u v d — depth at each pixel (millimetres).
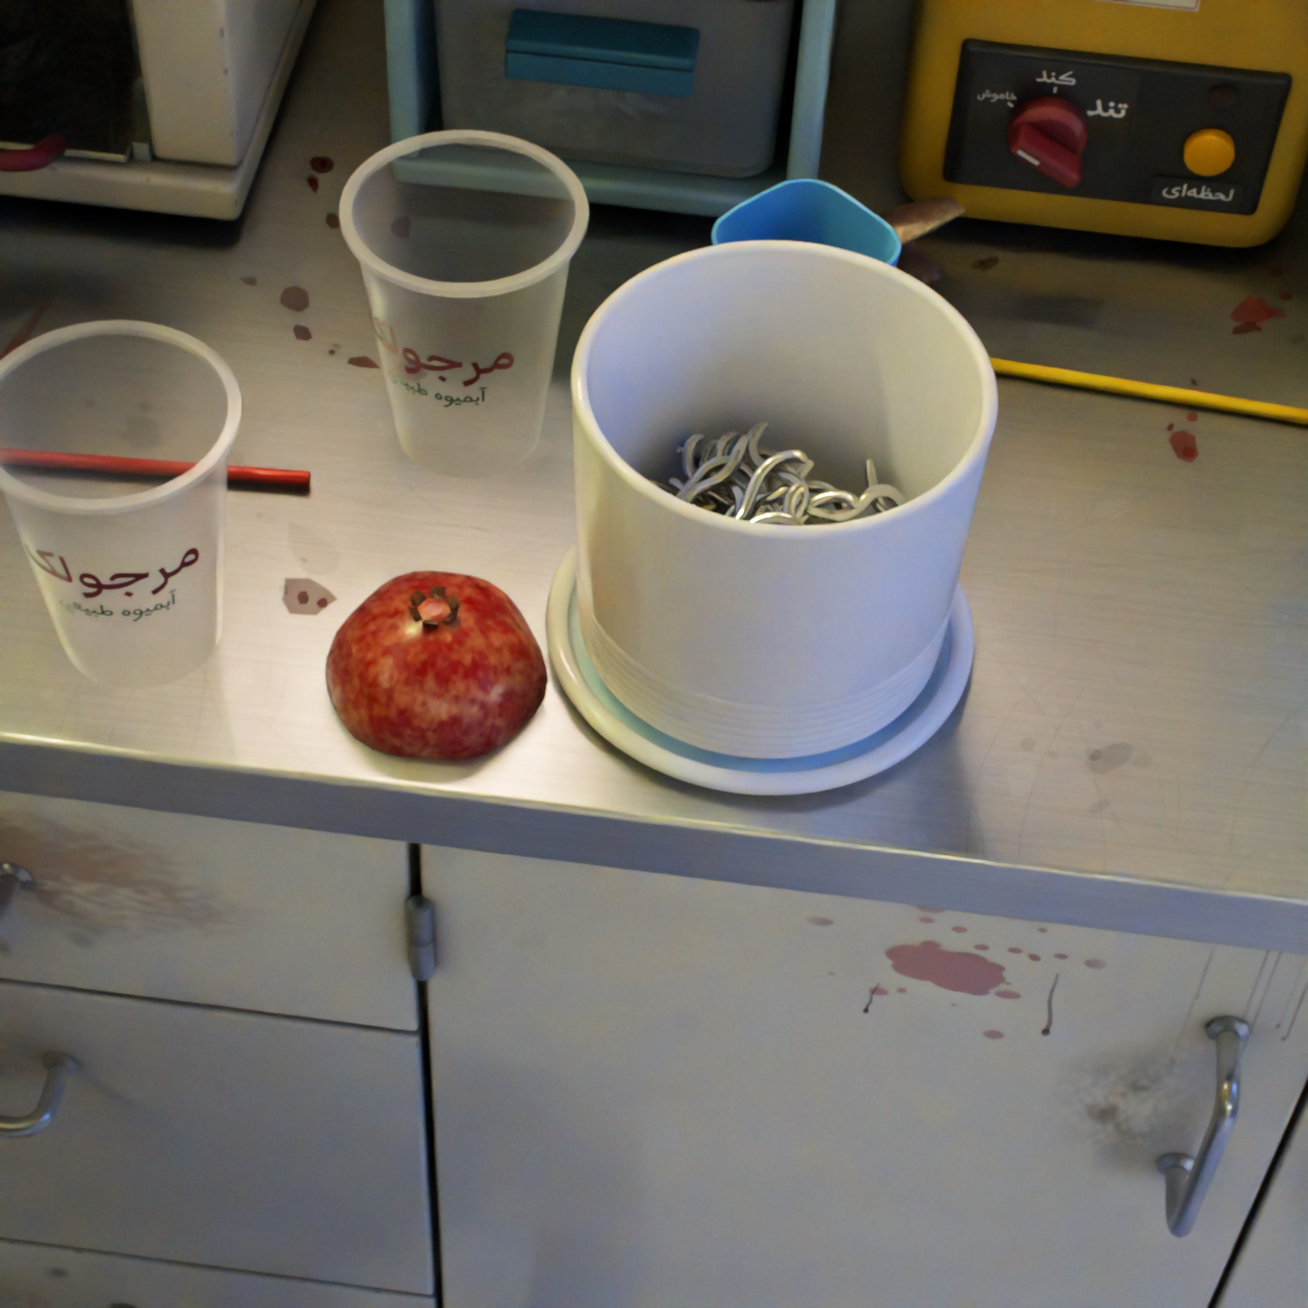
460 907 1057
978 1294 1250
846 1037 1094
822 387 1002
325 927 1080
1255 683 1009
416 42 1116
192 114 1116
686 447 1002
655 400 990
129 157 1141
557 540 1043
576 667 988
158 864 1060
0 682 984
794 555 870
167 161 1140
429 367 1007
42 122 1145
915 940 1035
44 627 1002
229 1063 1173
